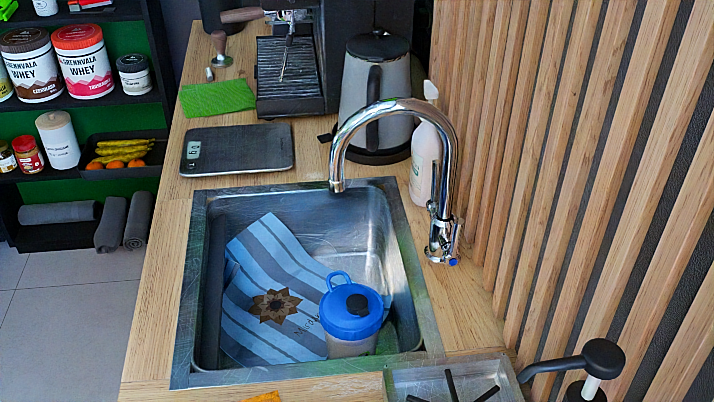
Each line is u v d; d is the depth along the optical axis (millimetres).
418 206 1147
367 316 932
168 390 844
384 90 1165
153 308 957
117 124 2207
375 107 851
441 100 1167
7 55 1838
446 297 974
